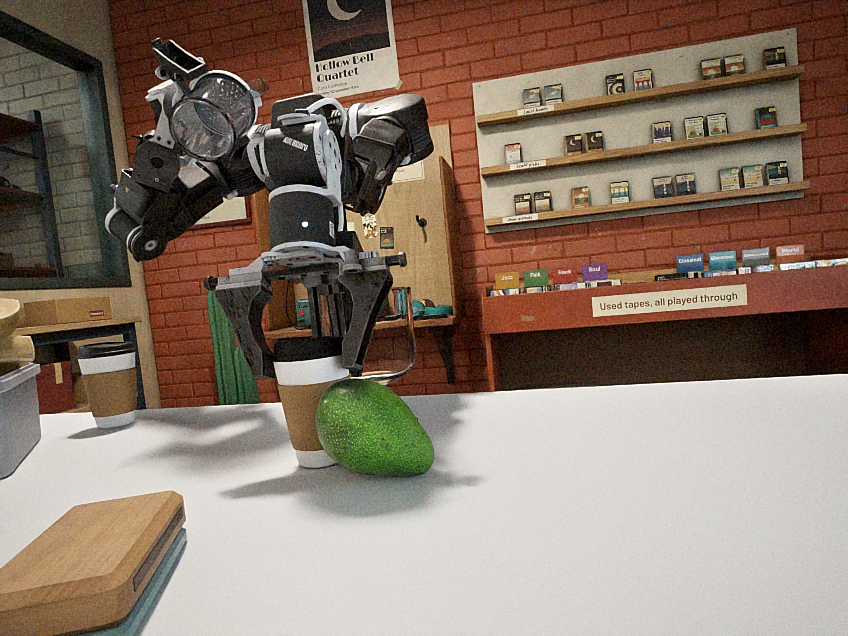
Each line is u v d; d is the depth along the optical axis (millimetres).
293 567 281
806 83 2075
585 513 311
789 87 2075
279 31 2476
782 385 565
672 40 2155
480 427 515
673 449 404
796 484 323
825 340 1995
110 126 2582
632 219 2245
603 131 2221
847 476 327
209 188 902
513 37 2276
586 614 220
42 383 1747
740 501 308
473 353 2426
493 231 2346
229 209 2593
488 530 302
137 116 2656
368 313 427
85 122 2548
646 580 239
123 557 239
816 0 2048
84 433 658
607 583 240
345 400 364
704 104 2139
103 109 2537
